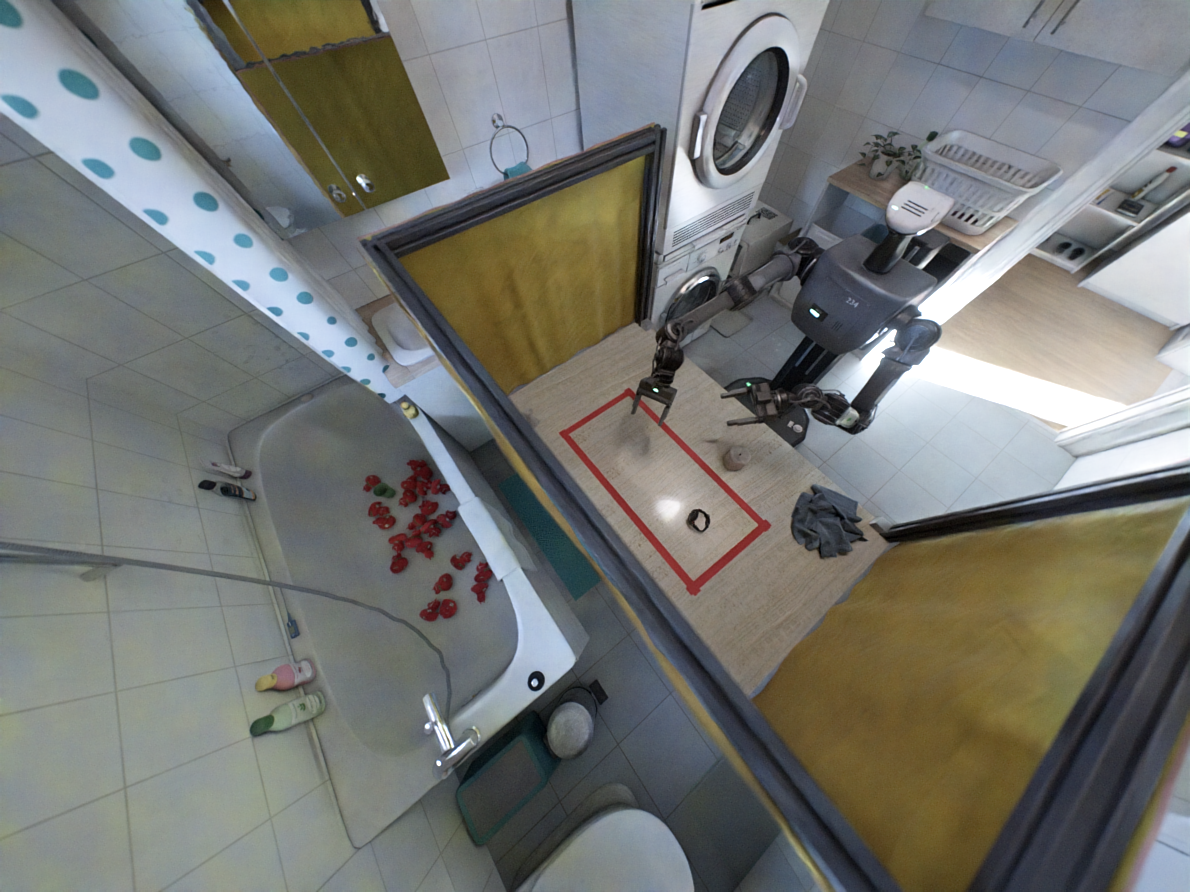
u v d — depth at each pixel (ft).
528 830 4.313
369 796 3.130
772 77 3.820
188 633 2.966
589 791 4.469
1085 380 7.292
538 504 6.216
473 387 1.681
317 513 5.114
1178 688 1.099
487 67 3.746
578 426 4.222
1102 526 1.919
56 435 3.061
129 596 2.777
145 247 3.225
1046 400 7.080
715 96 3.366
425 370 4.303
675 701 4.887
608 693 4.941
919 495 6.205
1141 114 4.101
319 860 2.747
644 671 5.056
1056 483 6.267
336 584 4.535
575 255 3.466
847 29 5.620
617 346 4.802
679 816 4.349
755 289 3.440
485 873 3.988
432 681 4.542
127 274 3.280
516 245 2.979
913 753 1.607
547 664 3.573
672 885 3.090
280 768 2.916
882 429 6.831
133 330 3.585
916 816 1.377
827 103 6.362
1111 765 1.016
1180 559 1.347
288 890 2.484
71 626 2.391
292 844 2.667
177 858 2.147
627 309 4.692
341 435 5.765
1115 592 1.582
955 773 1.417
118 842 2.000
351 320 3.868
